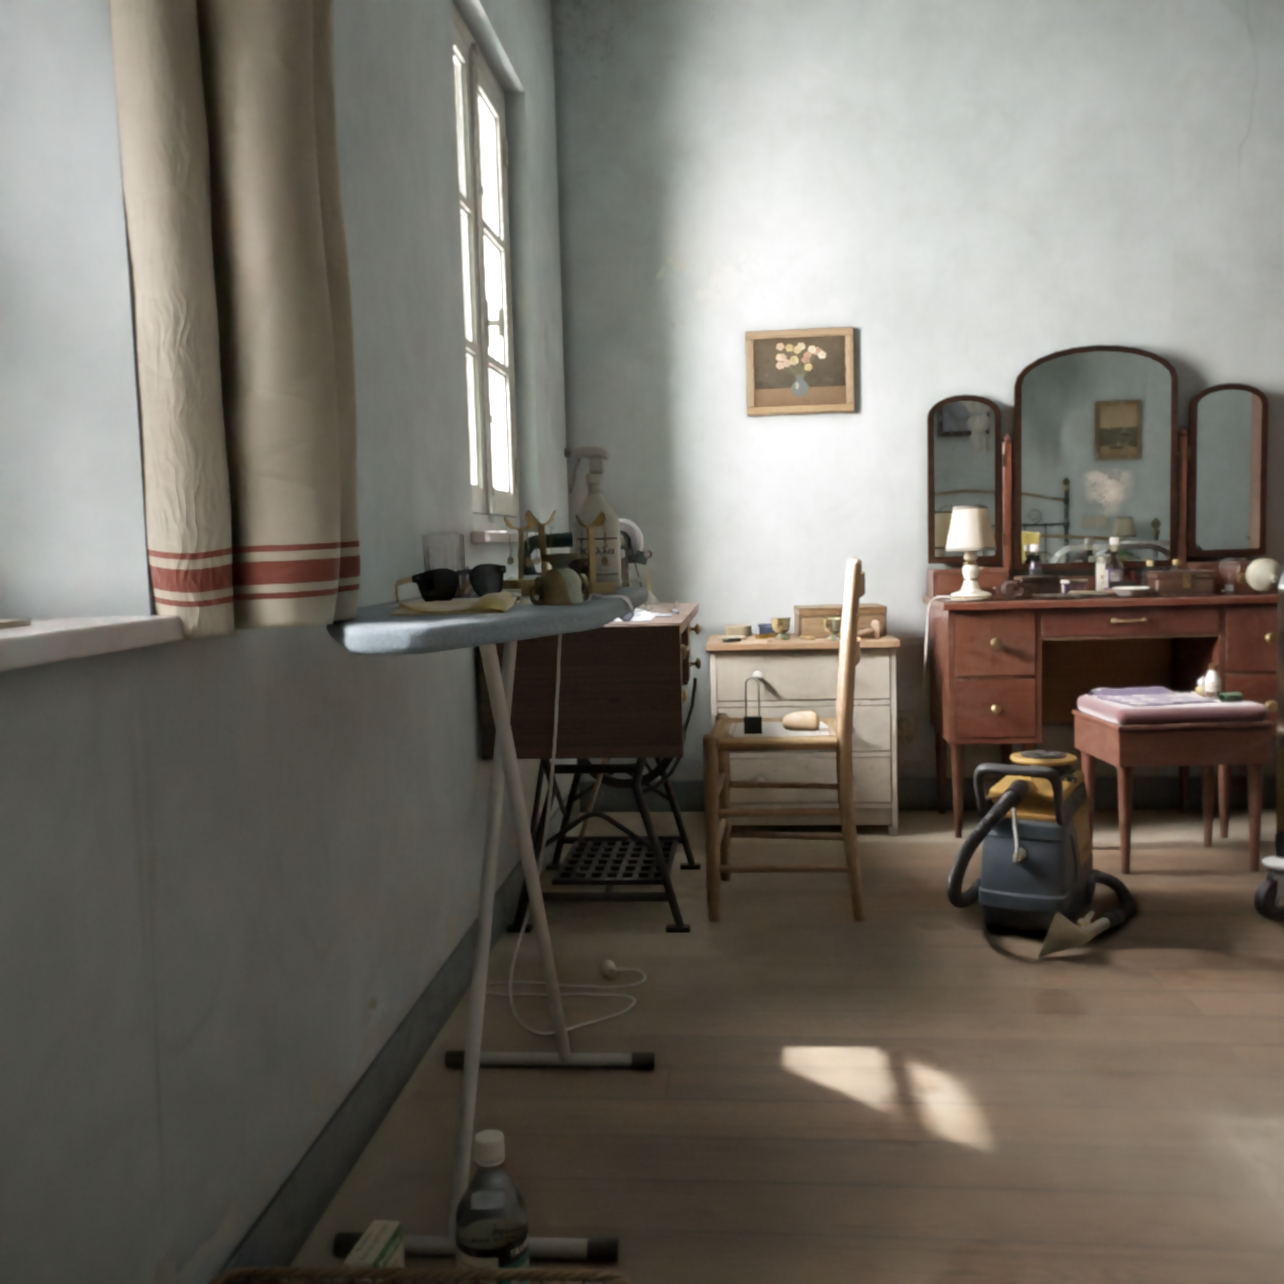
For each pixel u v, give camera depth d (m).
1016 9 4.089
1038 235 4.137
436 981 2.435
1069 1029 2.394
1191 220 4.092
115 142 1.296
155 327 1.296
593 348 4.295
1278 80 4.037
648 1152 1.953
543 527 1.965
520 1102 2.139
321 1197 1.793
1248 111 4.052
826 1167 1.894
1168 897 3.233
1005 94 4.112
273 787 1.659
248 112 1.304
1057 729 4.258
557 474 4.111
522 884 3.327
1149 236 4.107
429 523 2.478
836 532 4.271
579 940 2.995
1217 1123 2.010
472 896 2.784
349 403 1.441
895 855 3.715
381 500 2.163
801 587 4.296
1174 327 4.122
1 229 1.313
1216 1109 2.058
